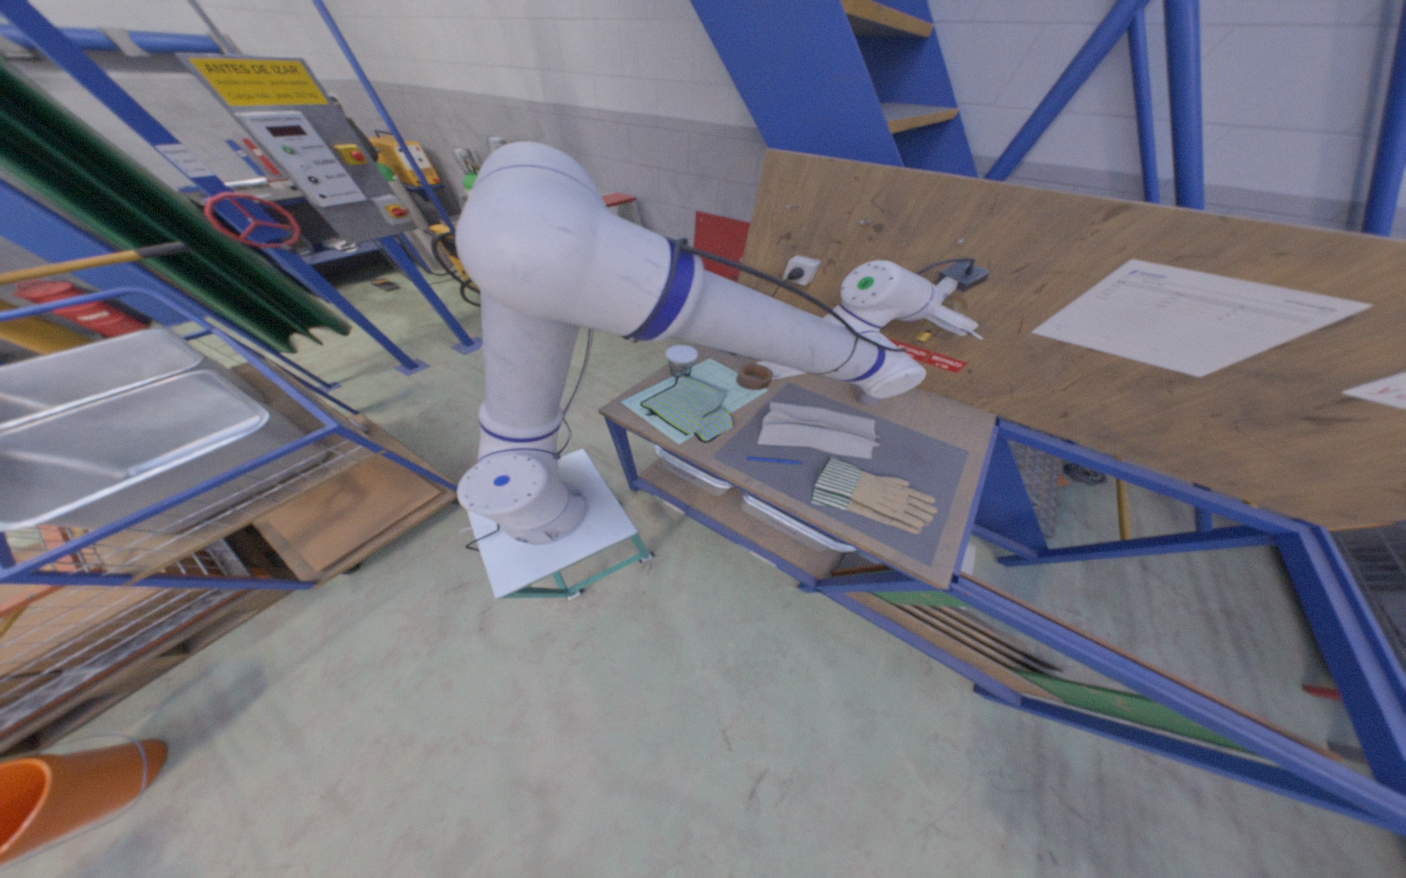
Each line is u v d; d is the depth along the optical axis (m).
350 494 1.401
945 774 1.031
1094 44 0.511
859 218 0.791
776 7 0.672
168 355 1.120
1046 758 1.064
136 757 0.938
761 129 0.840
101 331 2.265
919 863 0.913
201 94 2.120
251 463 0.817
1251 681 1.225
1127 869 0.920
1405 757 0.516
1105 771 1.049
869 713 1.122
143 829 0.900
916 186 0.693
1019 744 1.084
